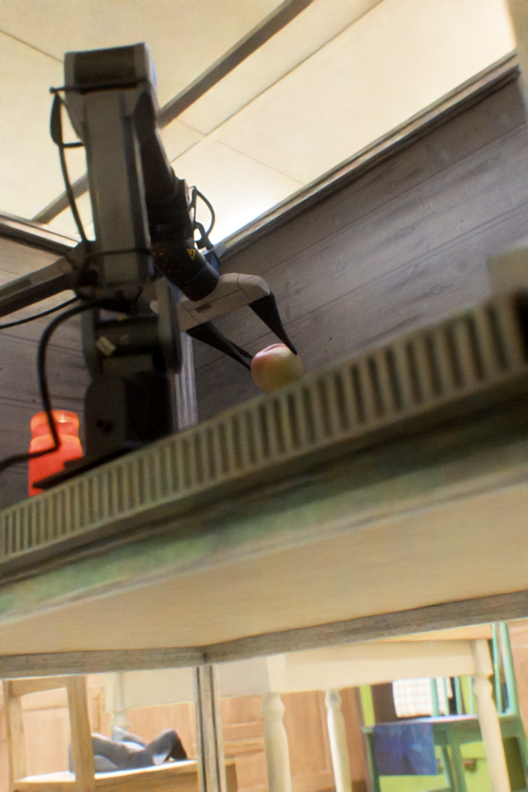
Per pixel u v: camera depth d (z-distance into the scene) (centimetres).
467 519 82.8
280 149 299.6
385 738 316.2
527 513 82.6
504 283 45.8
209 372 240.1
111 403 74.5
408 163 200.4
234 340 234.7
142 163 103.0
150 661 203.3
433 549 99.1
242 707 460.7
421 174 197.0
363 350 200.4
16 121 273.6
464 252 184.7
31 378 211.7
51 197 314.0
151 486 60.0
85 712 205.6
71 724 205.3
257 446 52.7
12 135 279.8
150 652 203.9
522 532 93.2
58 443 72.6
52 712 385.9
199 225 124.2
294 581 114.7
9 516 73.3
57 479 75.5
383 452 50.7
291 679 232.8
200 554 60.9
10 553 72.1
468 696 458.9
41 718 381.1
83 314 80.1
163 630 163.7
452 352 43.9
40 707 382.2
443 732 302.4
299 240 222.7
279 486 56.4
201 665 212.9
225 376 234.8
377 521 54.3
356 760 507.7
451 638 282.7
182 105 186.2
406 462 50.6
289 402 51.6
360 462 51.8
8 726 231.7
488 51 264.7
